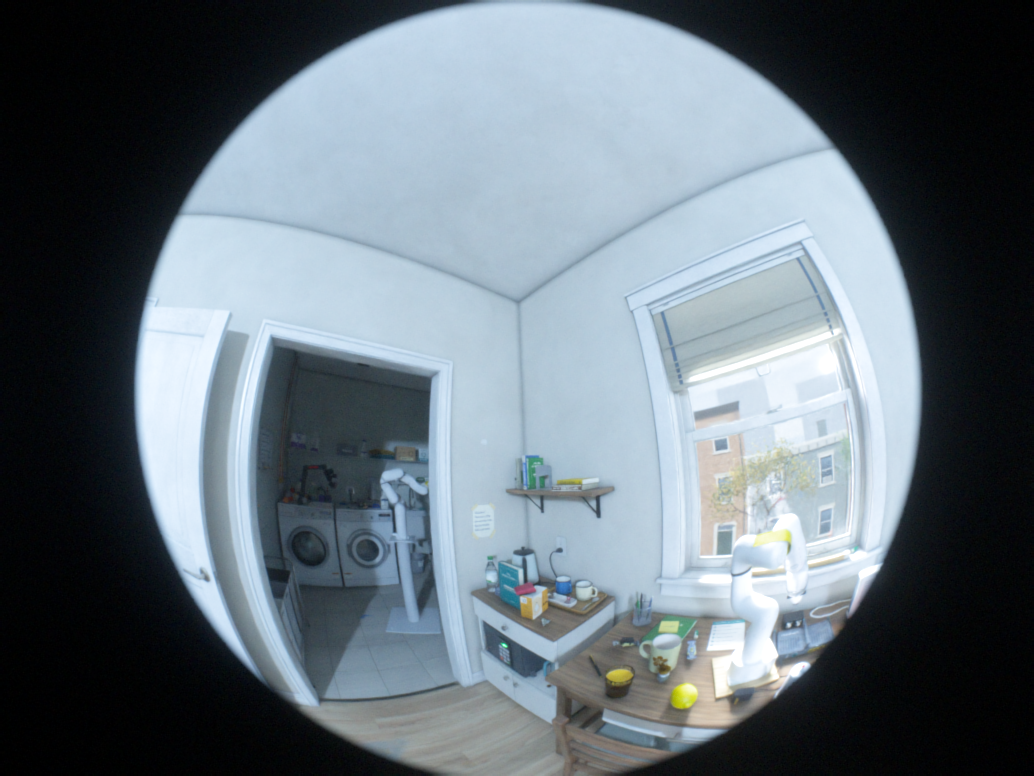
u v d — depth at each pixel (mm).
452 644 942
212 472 451
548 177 946
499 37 237
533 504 1516
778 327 667
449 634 974
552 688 639
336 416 2988
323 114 346
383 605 1712
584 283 1484
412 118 553
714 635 463
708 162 696
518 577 965
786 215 549
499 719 544
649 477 1016
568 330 1532
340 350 1035
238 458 570
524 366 1796
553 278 1707
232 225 532
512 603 958
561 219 1208
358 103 382
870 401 300
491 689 818
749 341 771
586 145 762
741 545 426
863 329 327
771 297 684
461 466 1342
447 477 1255
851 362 406
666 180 878
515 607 938
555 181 969
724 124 447
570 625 754
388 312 1251
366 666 768
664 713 199
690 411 1031
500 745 331
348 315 1089
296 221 838
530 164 874
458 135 689
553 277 1696
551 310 1676
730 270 819
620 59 305
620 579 983
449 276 1588
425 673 885
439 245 1330
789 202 514
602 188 993
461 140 716
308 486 2457
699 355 944
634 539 994
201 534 249
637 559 954
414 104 488
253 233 664
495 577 1139
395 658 967
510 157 832
